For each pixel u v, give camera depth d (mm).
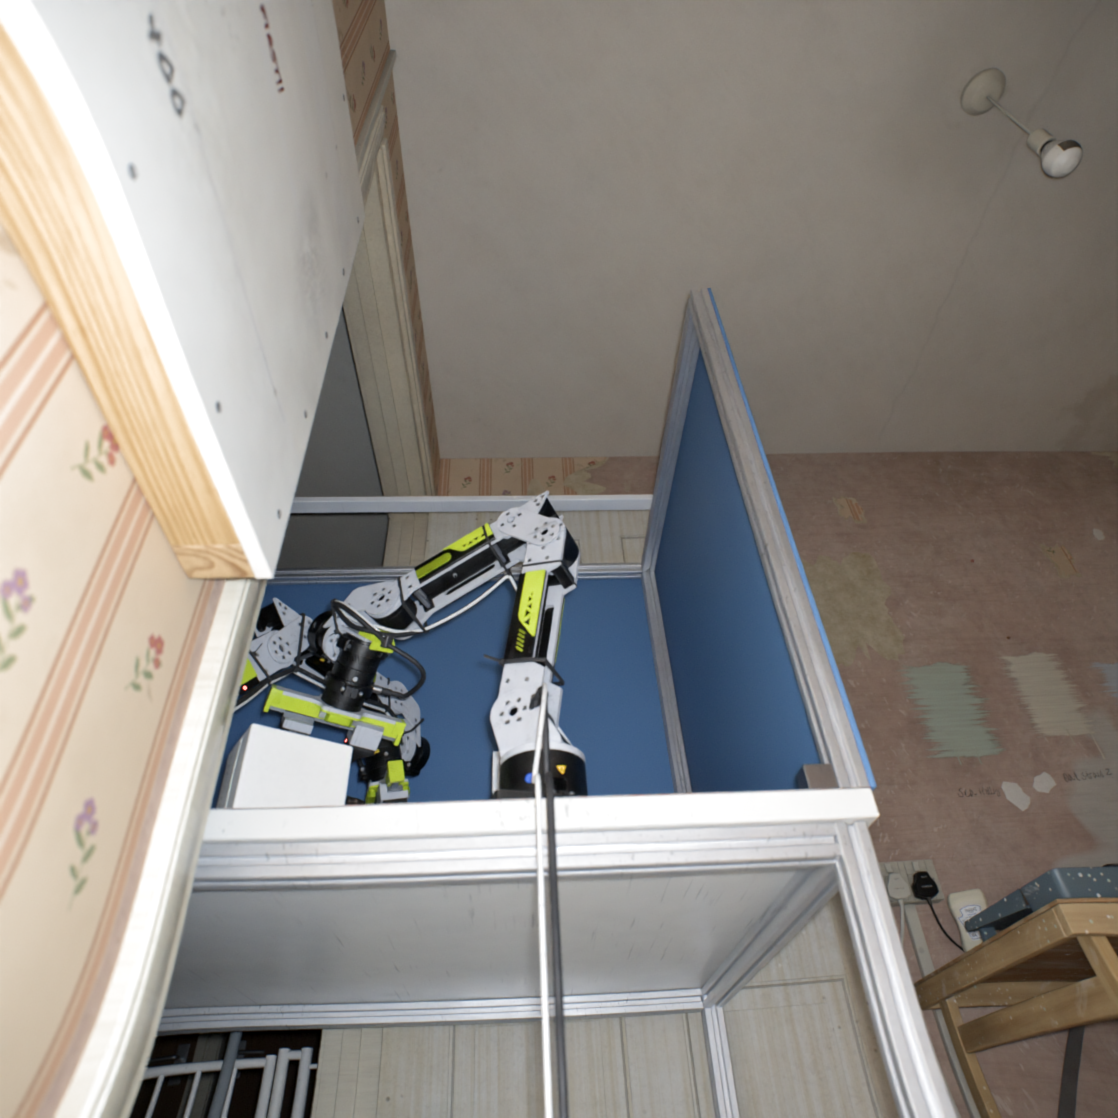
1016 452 2569
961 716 1897
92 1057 438
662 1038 1280
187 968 1023
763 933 934
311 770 810
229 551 565
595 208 1877
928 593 2153
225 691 623
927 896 1556
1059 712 1910
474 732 1597
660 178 1830
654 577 1854
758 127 1749
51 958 405
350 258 890
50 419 414
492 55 1609
